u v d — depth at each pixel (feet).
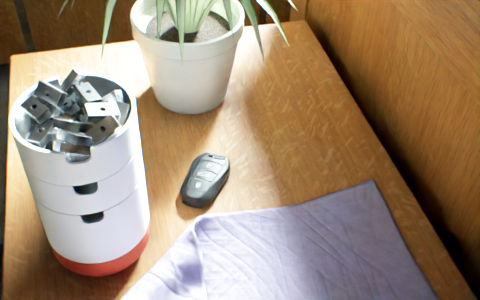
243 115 2.429
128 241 1.753
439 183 2.110
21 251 1.915
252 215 2.030
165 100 2.396
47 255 1.907
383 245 1.962
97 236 1.664
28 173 1.544
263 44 2.802
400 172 2.396
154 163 2.217
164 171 2.189
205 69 2.232
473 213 1.930
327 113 2.452
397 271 1.891
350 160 2.257
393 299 1.819
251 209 2.068
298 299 1.809
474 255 1.943
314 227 2.012
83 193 1.543
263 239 1.969
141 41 2.192
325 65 2.694
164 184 2.142
